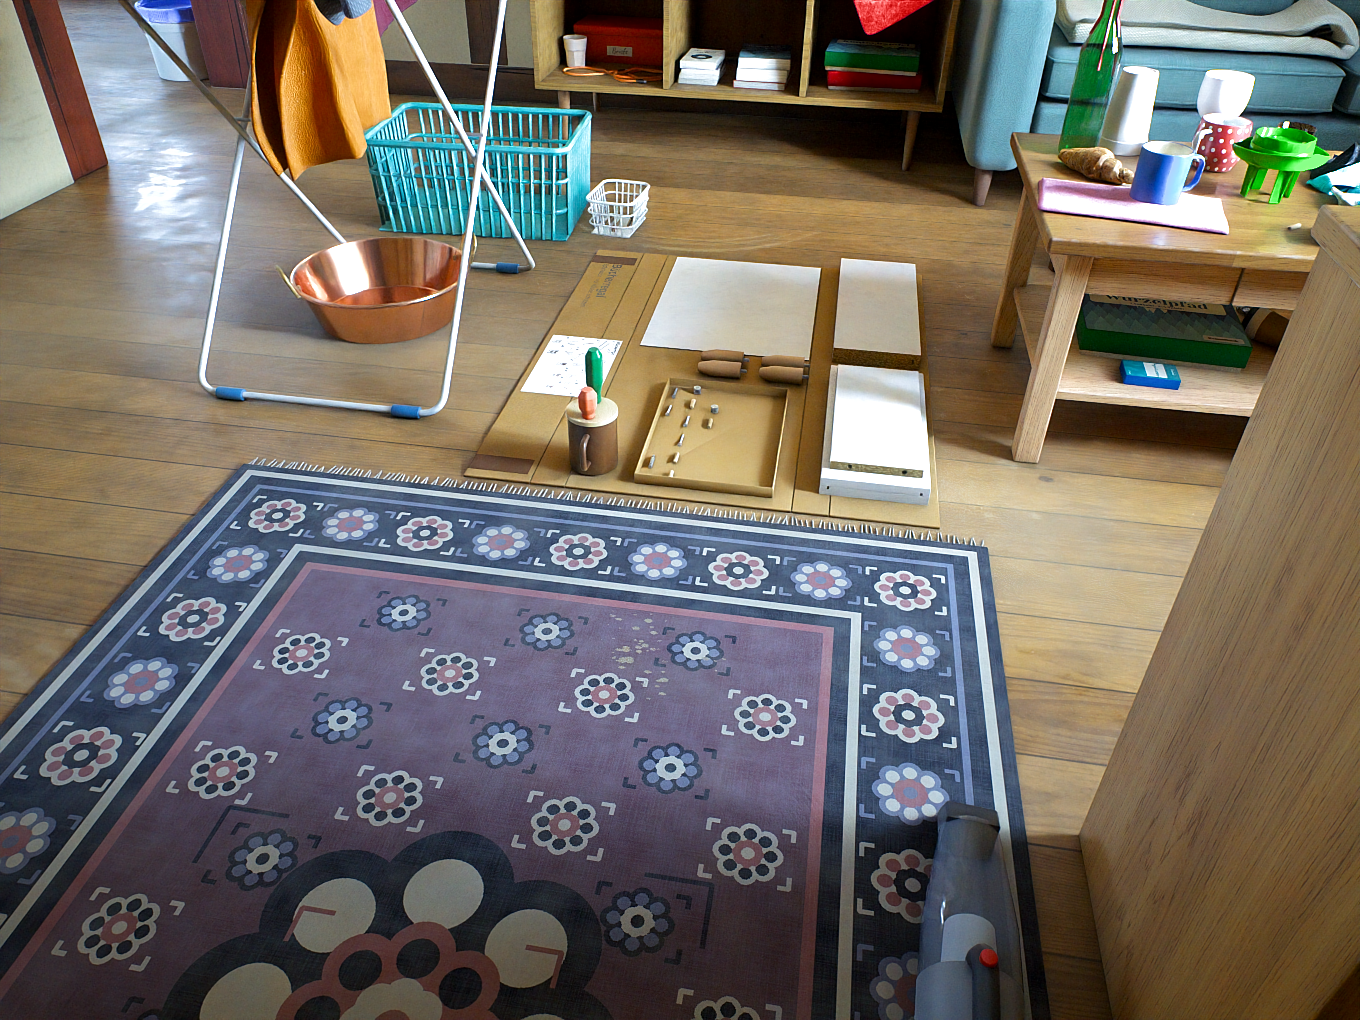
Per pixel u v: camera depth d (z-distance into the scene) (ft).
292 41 5.343
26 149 9.432
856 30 11.553
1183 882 2.957
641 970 3.504
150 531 5.508
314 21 5.503
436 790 4.110
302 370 6.997
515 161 10.786
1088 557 5.431
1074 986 3.502
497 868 3.822
